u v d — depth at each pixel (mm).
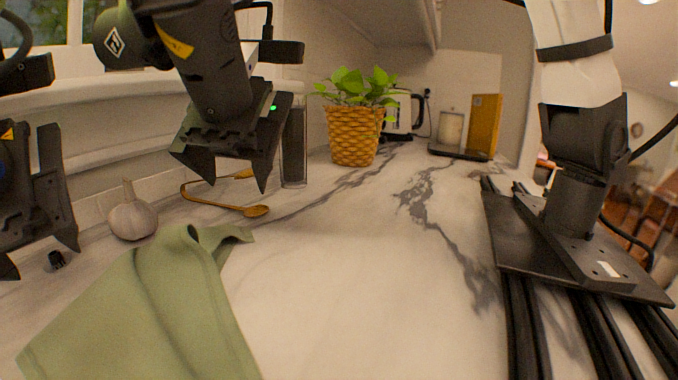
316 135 691
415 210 296
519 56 715
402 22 682
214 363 99
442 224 259
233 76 156
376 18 673
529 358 75
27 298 90
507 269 141
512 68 752
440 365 100
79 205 195
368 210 295
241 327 127
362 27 781
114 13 98
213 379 89
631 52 1183
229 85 159
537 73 687
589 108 104
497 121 654
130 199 193
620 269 95
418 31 751
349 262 196
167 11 98
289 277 176
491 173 491
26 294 92
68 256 153
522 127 811
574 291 119
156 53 130
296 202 315
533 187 399
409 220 270
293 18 475
